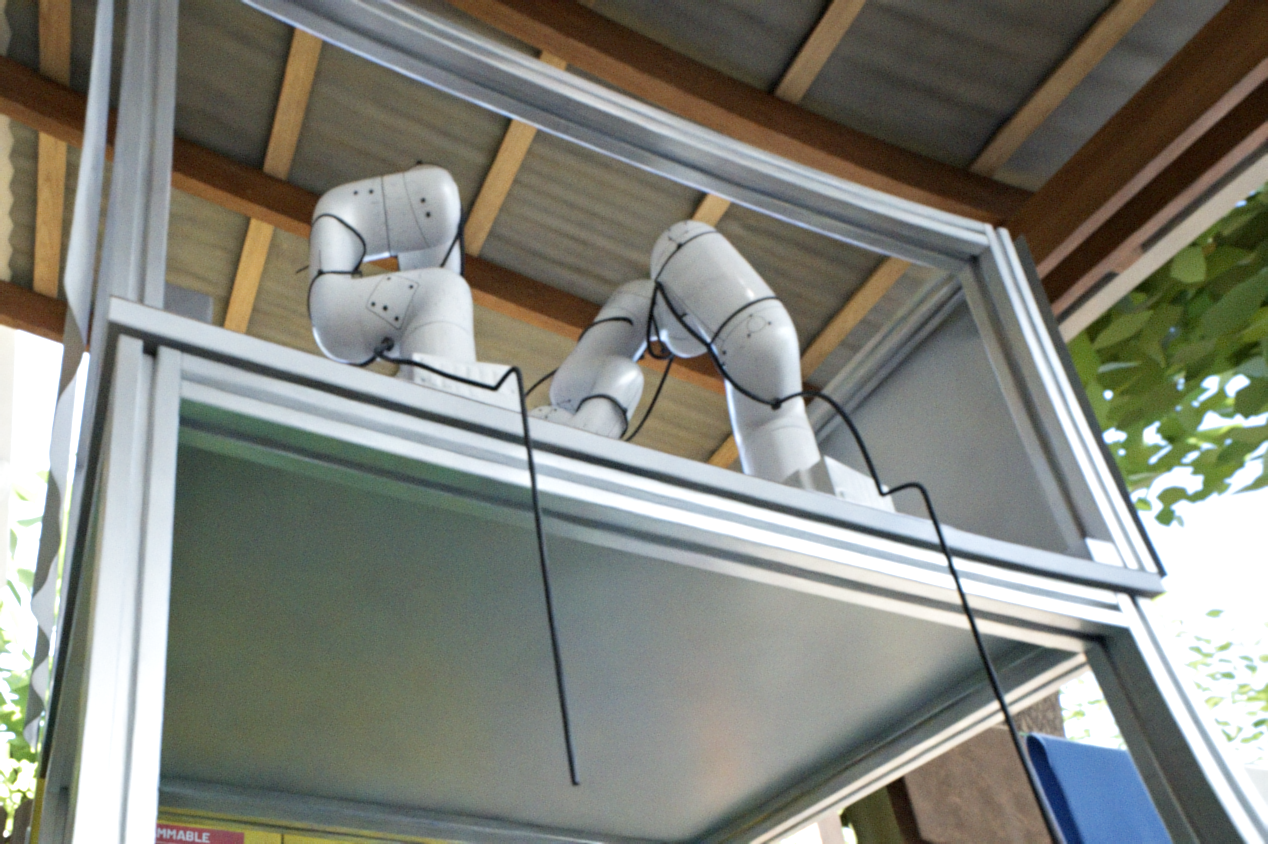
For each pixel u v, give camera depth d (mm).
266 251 2825
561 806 1564
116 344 789
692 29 2363
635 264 2826
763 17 2351
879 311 2917
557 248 2796
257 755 1382
